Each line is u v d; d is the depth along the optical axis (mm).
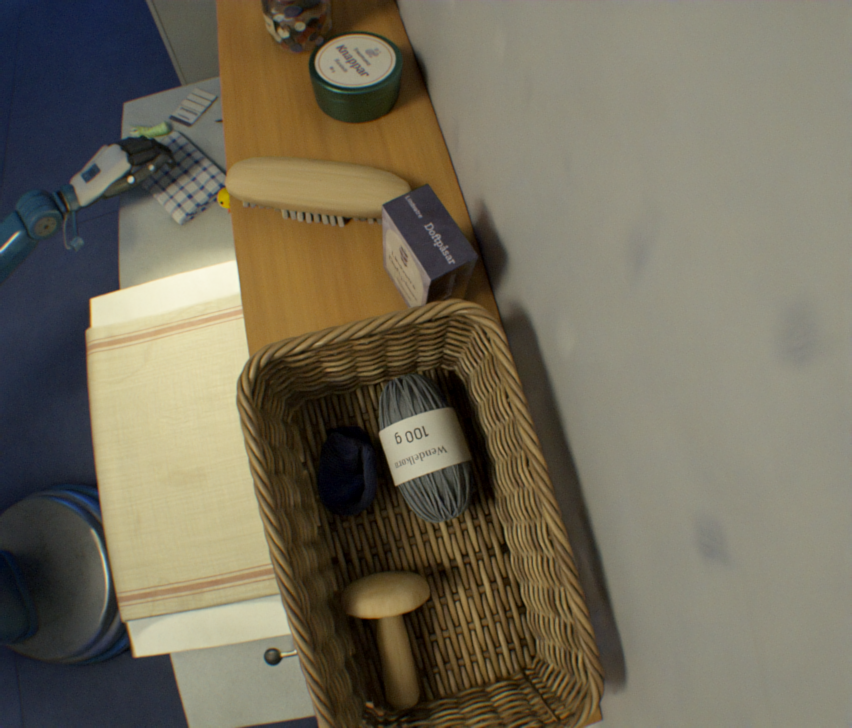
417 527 420
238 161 462
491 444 411
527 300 399
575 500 384
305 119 519
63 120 2131
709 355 196
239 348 965
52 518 1439
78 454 1764
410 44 556
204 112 1221
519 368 457
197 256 1119
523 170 343
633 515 291
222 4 565
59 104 2155
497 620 406
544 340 382
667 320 221
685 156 179
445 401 404
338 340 357
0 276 915
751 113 139
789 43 117
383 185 459
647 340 242
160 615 836
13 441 1755
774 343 157
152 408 928
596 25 206
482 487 430
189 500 893
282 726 1581
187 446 916
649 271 226
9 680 1537
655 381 242
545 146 299
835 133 112
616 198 238
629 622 318
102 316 967
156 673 1594
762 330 162
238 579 865
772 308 154
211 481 903
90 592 1394
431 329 386
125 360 946
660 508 258
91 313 967
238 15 560
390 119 524
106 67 2222
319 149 510
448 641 401
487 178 422
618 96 209
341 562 409
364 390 448
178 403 934
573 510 392
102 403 918
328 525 416
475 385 414
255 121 516
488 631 404
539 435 440
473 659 397
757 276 158
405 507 422
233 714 893
